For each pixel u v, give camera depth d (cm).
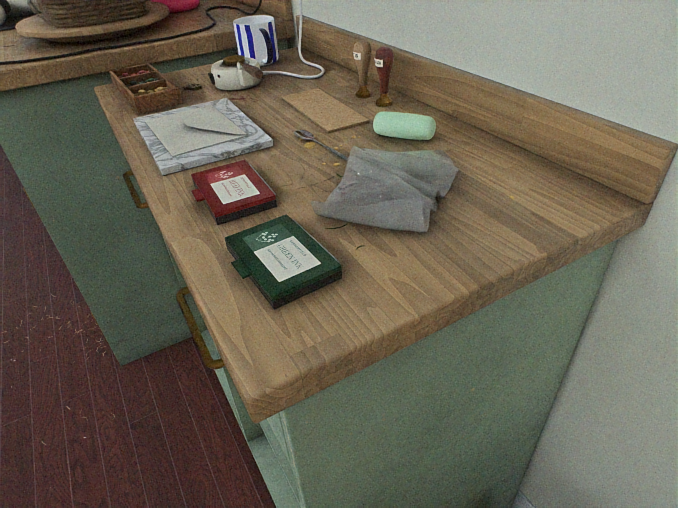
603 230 49.6
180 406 133.5
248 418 107.2
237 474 116.9
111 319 135.7
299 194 57.6
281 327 39.9
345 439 48.0
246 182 57.2
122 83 87.4
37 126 101.3
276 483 103.8
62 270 186.7
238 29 97.4
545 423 84.4
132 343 143.9
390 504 64.0
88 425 130.1
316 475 48.8
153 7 117.1
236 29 97.9
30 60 95.0
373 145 67.7
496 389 61.7
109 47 100.6
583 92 55.9
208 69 102.5
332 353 37.4
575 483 82.9
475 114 69.9
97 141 109.0
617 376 66.4
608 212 51.2
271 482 104.0
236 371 36.5
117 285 131.0
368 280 44.2
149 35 109.5
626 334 62.6
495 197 54.8
